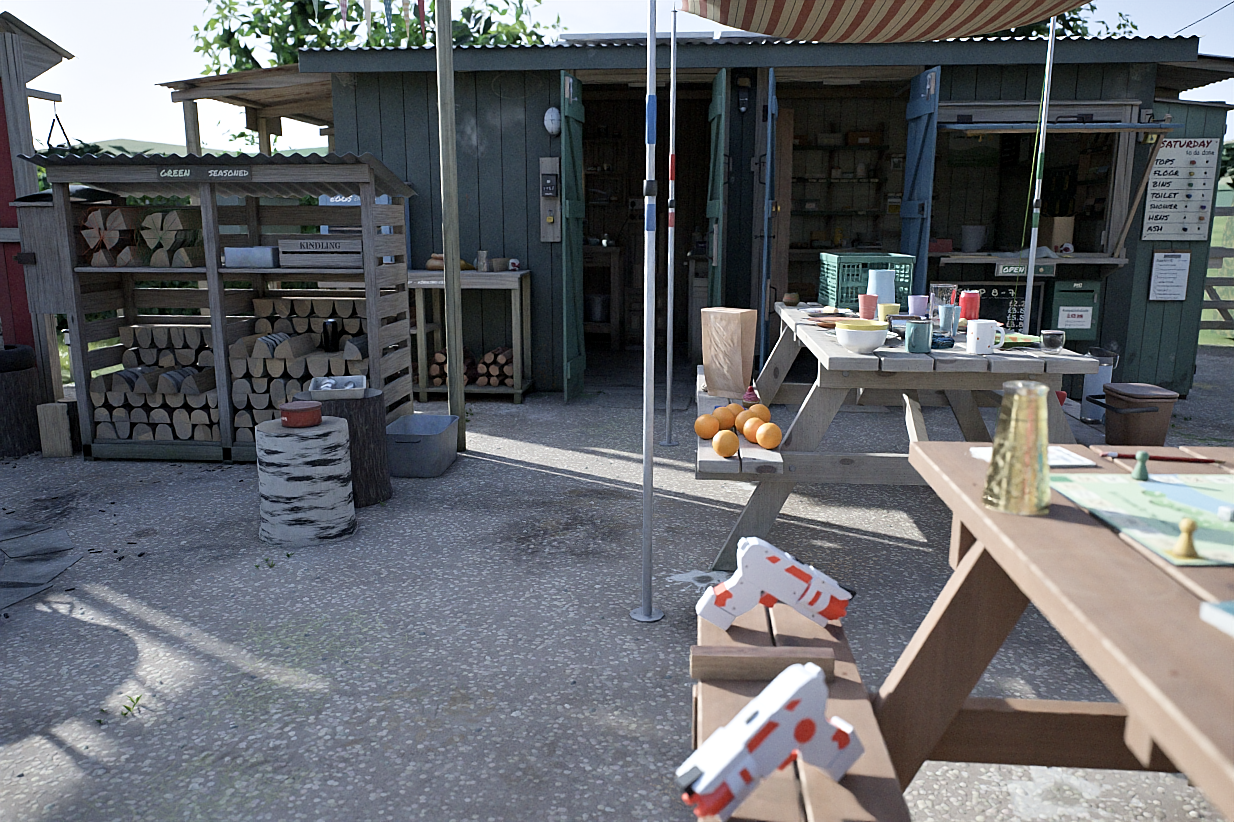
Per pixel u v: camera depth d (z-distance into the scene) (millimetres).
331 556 3108
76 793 1818
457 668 2330
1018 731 1361
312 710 2128
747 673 1363
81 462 4314
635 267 8199
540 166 5812
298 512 3189
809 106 8026
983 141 7957
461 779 1866
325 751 1964
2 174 4668
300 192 4461
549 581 2894
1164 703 716
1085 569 988
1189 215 5639
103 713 2114
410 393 4573
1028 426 1162
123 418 4304
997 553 1110
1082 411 3119
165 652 2414
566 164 5411
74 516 3525
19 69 4545
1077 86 5479
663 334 8089
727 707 1289
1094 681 2268
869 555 3125
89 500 3727
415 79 5794
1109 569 988
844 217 8185
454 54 5512
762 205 5748
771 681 1362
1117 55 5208
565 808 1774
